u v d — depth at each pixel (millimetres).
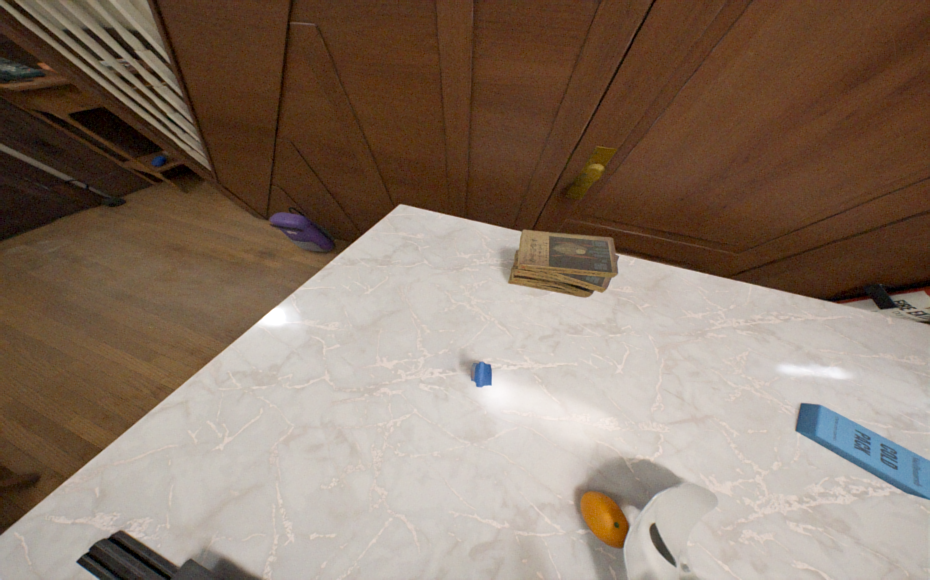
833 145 361
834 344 402
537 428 312
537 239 392
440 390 339
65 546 237
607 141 456
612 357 377
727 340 401
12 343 1007
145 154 1706
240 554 237
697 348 390
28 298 1148
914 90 291
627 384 351
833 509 270
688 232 596
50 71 1168
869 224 445
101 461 280
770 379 361
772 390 351
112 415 851
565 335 399
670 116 391
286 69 528
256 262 1334
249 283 1240
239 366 353
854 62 286
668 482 281
